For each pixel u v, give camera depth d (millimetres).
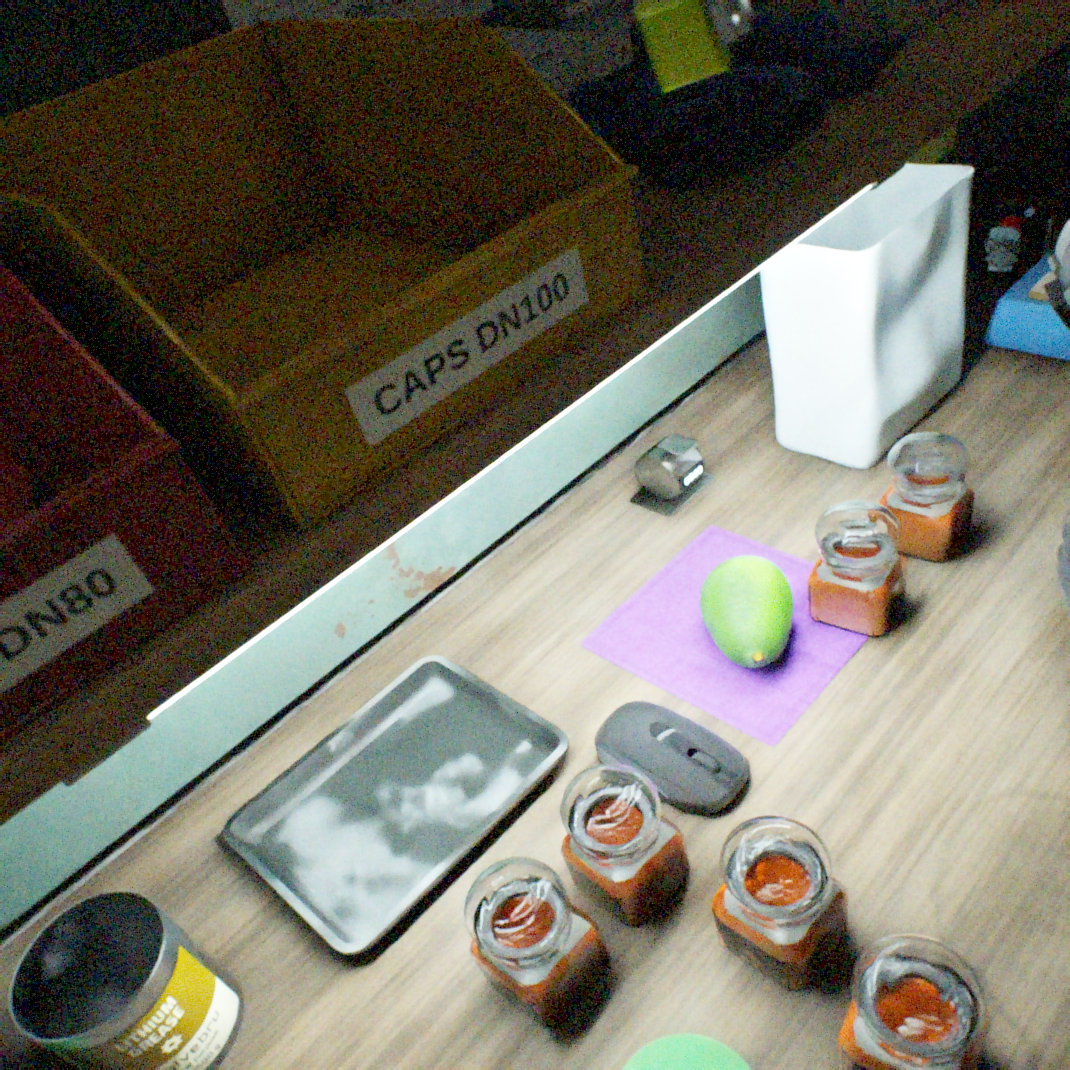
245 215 535
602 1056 534
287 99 528
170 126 489
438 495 381
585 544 870
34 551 283
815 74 568
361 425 350
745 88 521
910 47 636
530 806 668
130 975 610
